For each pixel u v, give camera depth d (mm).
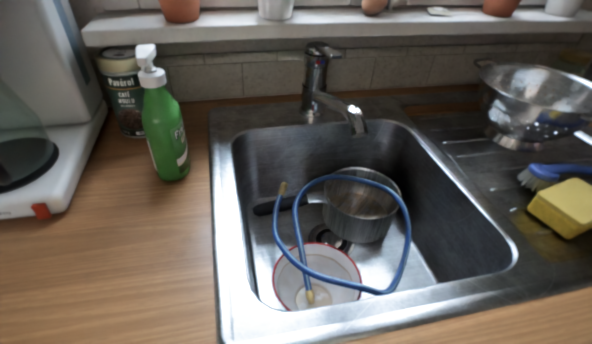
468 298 345
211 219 426
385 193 670
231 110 652
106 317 320
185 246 392
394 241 623
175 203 448
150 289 346
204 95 686
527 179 487
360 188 707
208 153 541
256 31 525
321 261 534
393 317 326
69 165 450
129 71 495
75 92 491
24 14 409
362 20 558
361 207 686
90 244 389
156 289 346
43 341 300
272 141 623
